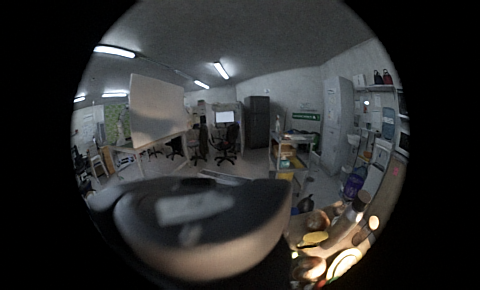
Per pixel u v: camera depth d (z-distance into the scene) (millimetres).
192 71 2583
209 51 1689
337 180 1292
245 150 3301
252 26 995
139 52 839
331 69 1498
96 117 1276
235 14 726
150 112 1082
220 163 2469
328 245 112
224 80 3920
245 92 4243
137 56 860
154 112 1162
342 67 1119
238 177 1658
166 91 1370
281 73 2880
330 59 1380
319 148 2454
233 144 2316
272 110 3469
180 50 1389
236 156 2640
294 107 2854
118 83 1293
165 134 1434
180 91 1779
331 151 1498
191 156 2892
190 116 3159
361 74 648
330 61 1420
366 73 550
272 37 1242
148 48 891
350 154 1274
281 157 1295
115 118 1192
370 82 535
